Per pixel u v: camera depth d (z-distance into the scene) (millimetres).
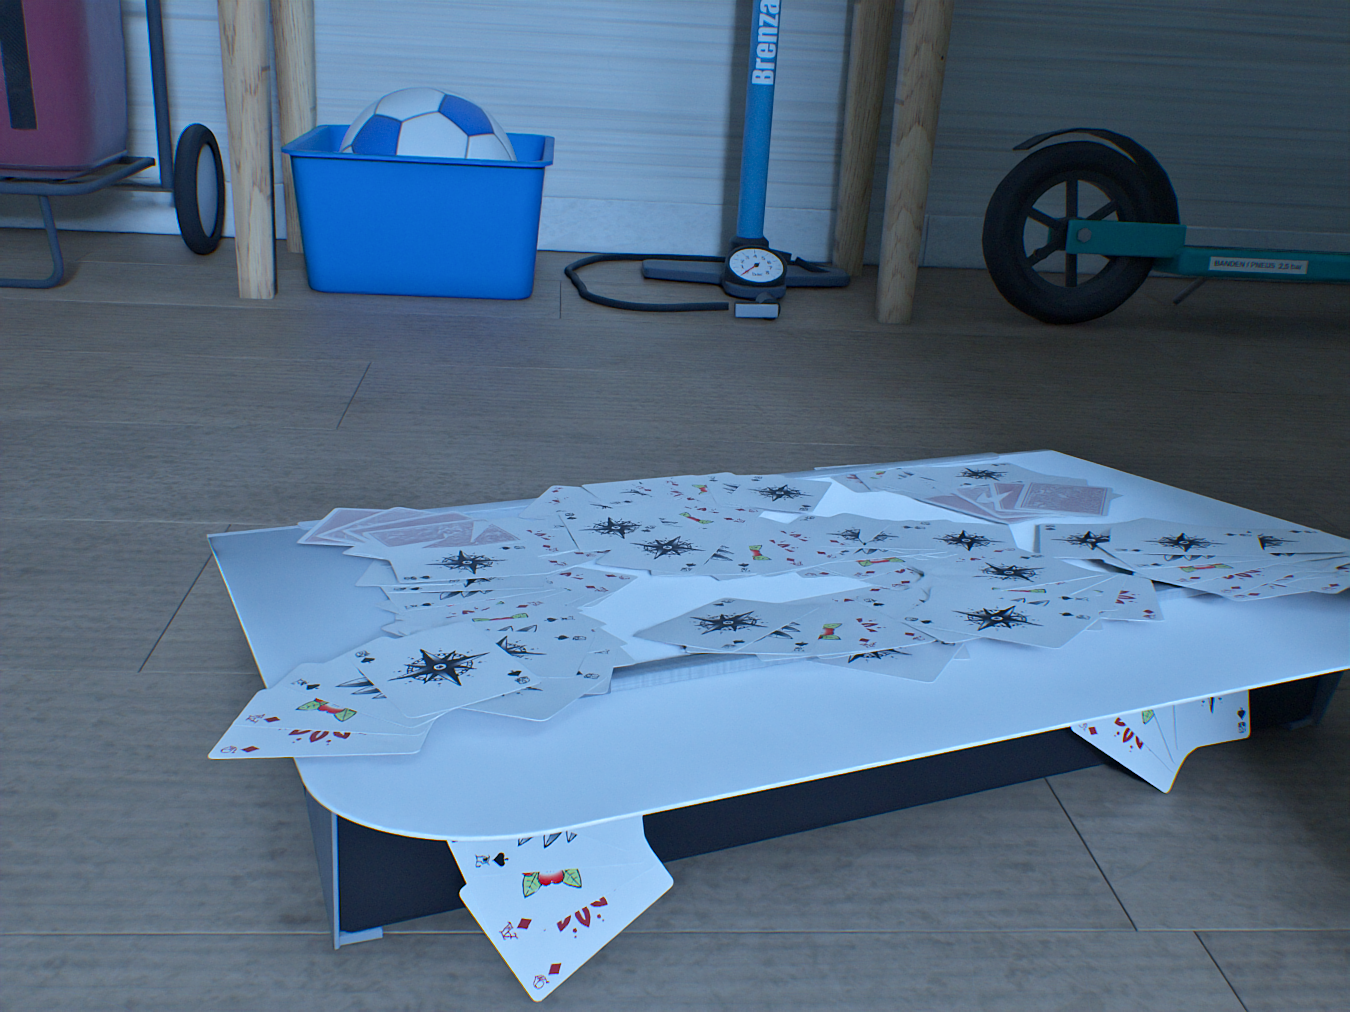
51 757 574
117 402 1037
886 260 1423
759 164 1545
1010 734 427
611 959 475
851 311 1491
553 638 488
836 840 550
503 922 457
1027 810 579
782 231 1734
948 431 1089
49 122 1322
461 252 1414
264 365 1156
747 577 578
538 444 1000
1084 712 444
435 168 1373
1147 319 1541
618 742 419
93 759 574
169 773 568
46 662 650
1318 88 1726
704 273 1567
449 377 1154
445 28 1620
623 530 643
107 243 1609
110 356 1155
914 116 1365
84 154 1357
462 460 957
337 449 964
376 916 475
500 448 986
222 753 403
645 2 1627
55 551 772
